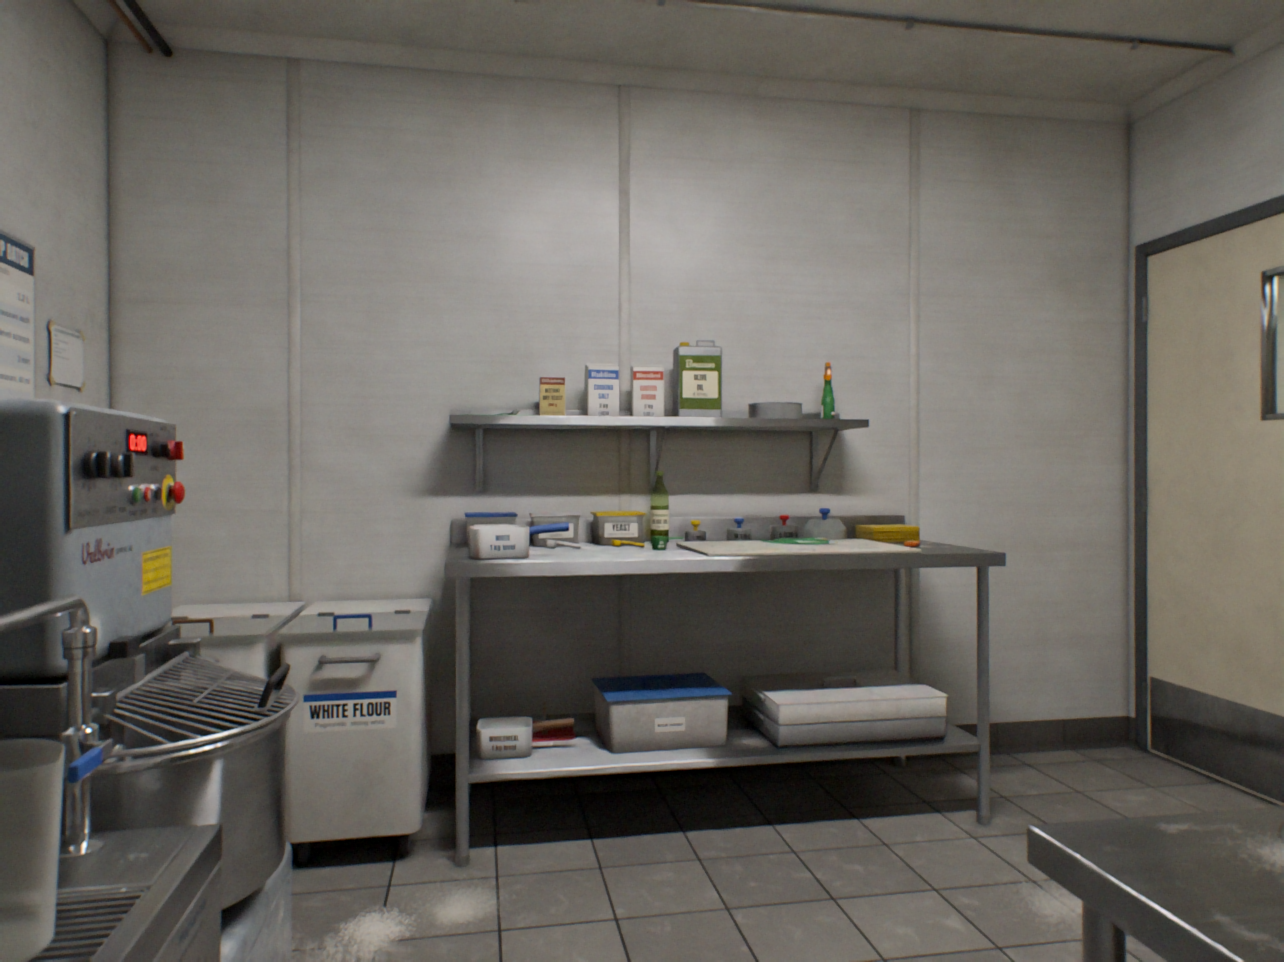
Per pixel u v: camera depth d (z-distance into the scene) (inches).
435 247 127.12
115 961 34.27
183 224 121.02
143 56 120.12
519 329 129.31
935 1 112.92
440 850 106.26
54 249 104.06
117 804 50.42
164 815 51.61
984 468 142.93
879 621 139.66
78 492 50.91
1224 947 26.48
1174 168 138.05
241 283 122.37
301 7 114.31
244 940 55.49
